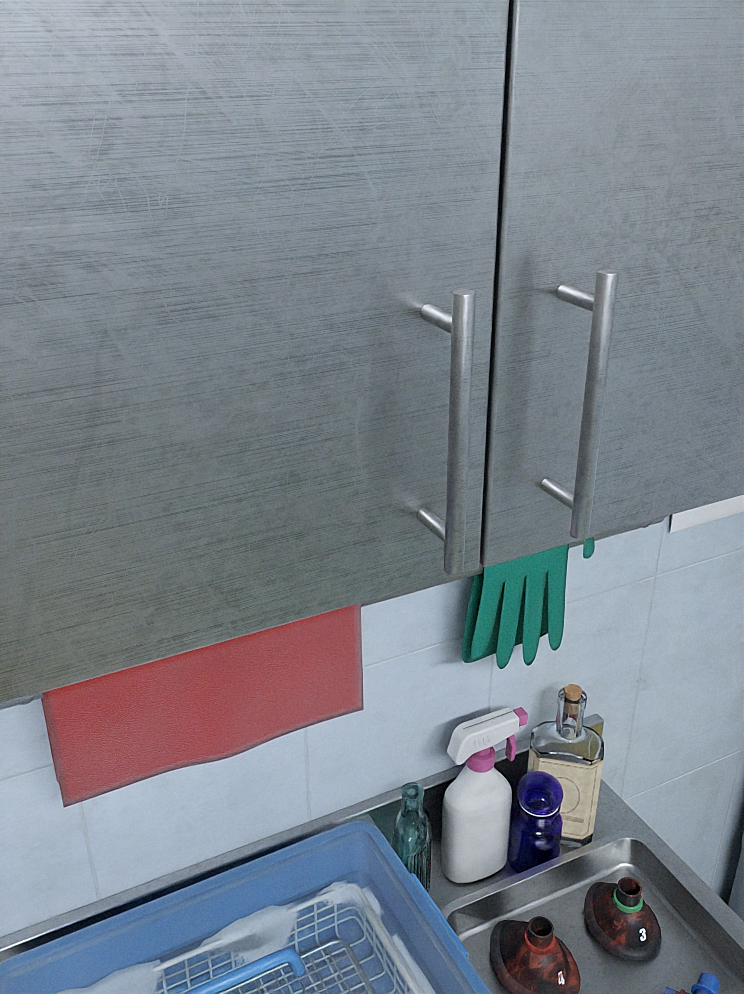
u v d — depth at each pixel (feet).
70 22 1.249
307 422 1.667
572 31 1.587
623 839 3.755
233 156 1.417
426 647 3.525
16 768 2.924
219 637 1.773
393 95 1.491
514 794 4.048
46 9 1.230
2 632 1.567
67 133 1.302
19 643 1.590
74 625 1.623
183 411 1.551
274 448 1.658
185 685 2.709
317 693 2.952
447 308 1.702
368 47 1.442
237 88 1.380
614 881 3.724
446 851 3.691
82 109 1.298
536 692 3.925
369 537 1.838
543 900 3.641
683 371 2.043
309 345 1.606
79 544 1.565
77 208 1.348
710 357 2.063
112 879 3.291
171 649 1.735
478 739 3.452
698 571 4.087
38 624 1.591
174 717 2.743
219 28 1.335
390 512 1.836
